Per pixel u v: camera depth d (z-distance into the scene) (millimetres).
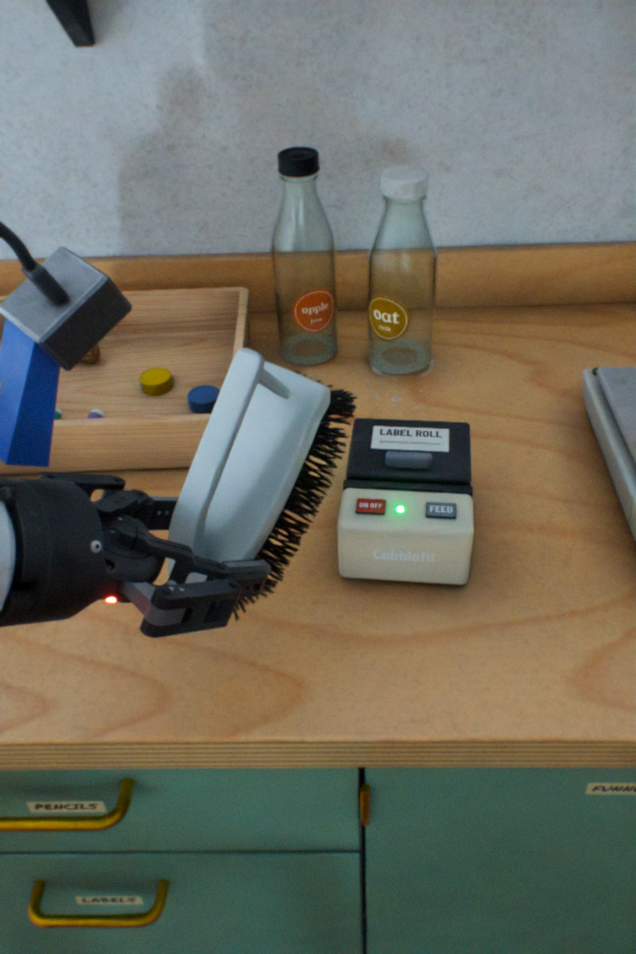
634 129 858
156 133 869
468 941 790
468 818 641
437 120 856
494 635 595
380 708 551
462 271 940
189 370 871
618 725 535
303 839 668
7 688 576
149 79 836
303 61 822
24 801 636
